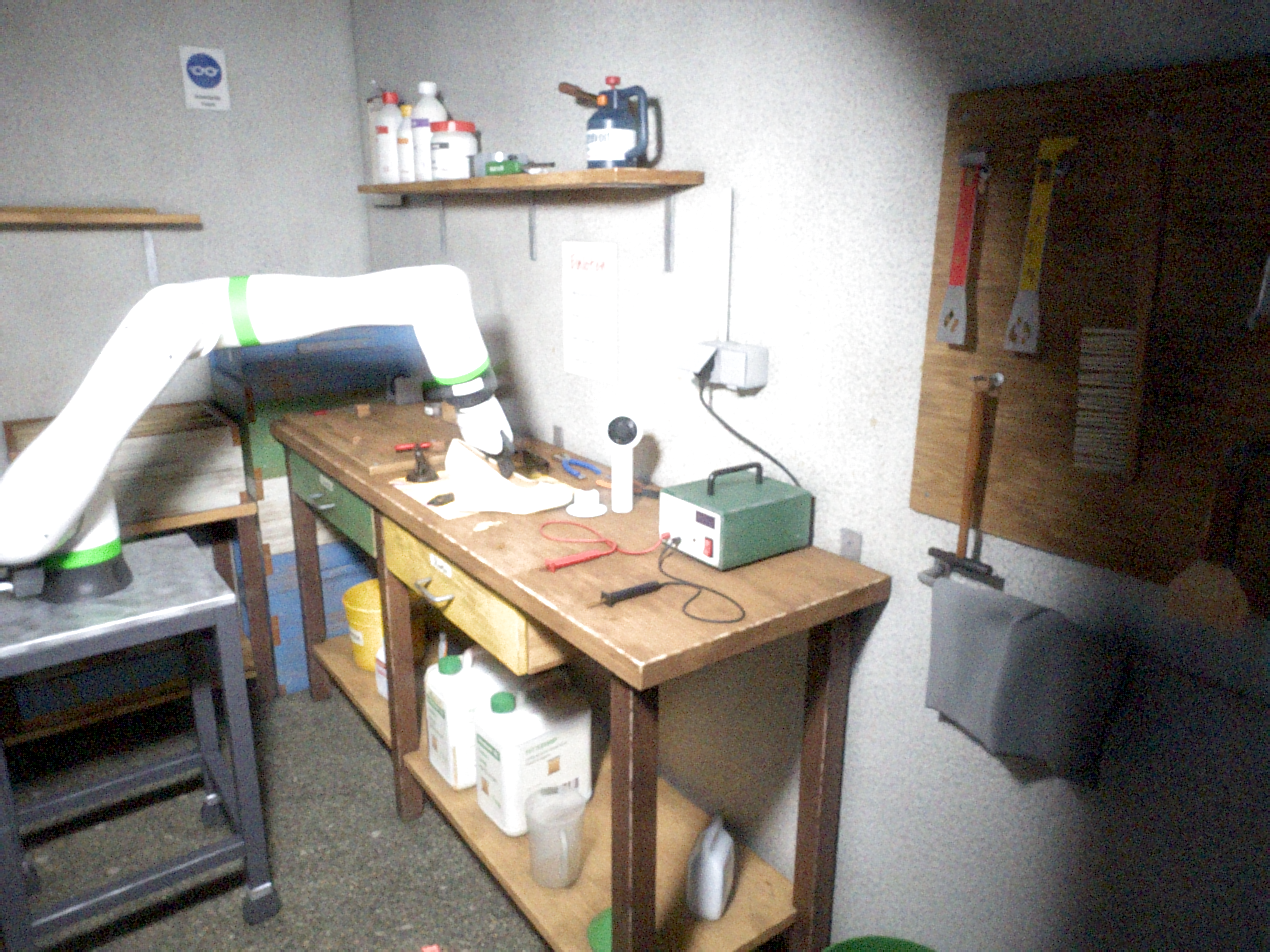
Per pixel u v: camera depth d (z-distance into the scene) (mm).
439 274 1583
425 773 2021
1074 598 1169
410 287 1583
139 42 2492
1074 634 1104
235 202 2722
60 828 2127
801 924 1624
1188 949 1124
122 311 2612
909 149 1261
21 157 2397
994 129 1141
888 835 1503
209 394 2800
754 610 1277
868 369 1380
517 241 2187
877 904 1550
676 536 1476
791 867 1721
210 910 1876
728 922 1599
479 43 2183
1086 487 1118
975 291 1198
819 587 1356
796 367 1501
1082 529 1131
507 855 1764
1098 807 1190
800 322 1478
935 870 1433
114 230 2556
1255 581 983
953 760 1369
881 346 1353
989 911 1360
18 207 2242
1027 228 1087
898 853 1491
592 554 1454
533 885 1686
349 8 2788
